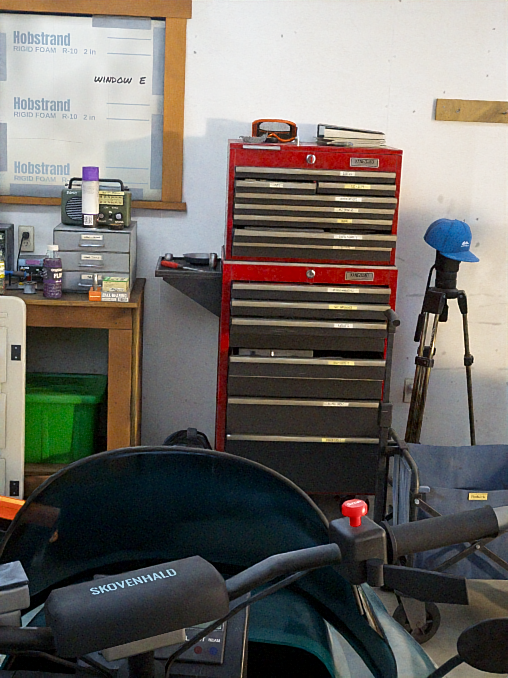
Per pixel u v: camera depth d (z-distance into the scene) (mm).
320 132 4453
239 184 3893
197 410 4699
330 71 4399
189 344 4631
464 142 4487
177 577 1072
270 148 3990
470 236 4226
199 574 1075
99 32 4338
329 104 4429
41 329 4589
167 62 4346
